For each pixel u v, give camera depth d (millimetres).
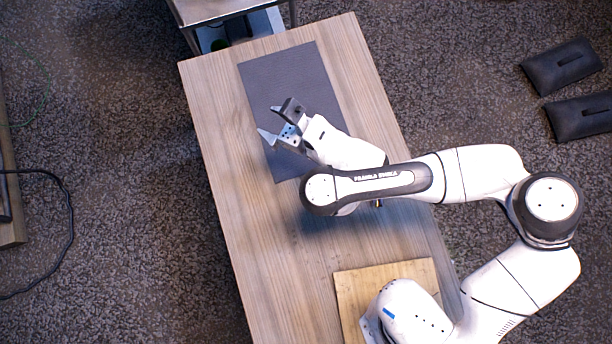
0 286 2024
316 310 1128
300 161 1219
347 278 1130
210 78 1286
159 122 2205
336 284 1127
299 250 1164
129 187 2127
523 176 757
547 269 688
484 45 2283
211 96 1272
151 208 2101
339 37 1312
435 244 1164
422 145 2159
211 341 1955
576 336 1941
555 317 1961
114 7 2364
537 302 695
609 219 2061
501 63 2258
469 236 2051
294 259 1159
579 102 2105
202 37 1984
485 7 2336
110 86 2255
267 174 1215
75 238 2072
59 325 1979
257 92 1270
